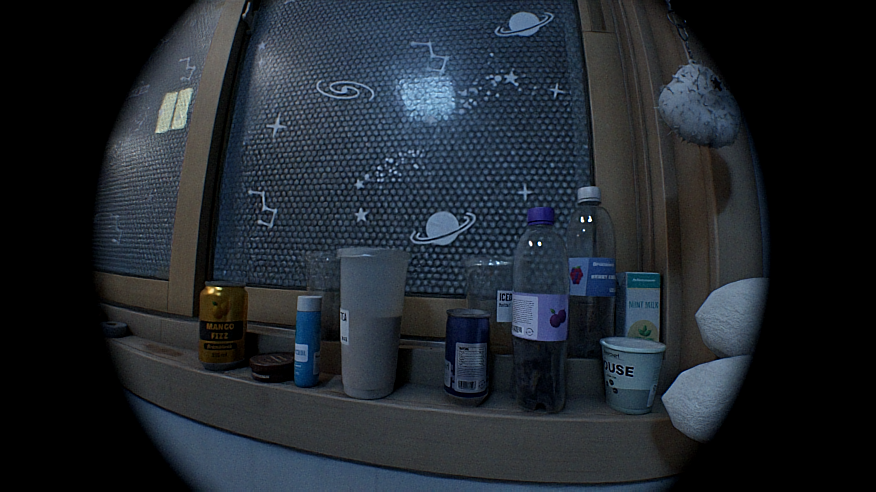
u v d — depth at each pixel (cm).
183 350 44.6
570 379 36.2
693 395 20.7
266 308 51.5
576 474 28.4
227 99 56.6
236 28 56.0
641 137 41.8
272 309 51.3
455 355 32.9
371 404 32.6
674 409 21.8
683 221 35.0
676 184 36.3
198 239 52.0
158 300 52.3
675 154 36.3
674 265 35.5
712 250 28.9
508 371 37.5
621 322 38.0
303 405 33.8
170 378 37.5
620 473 27.6
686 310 33.8
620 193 43.9
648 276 36.5
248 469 35.8
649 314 36.0
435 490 31.9
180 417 38.4
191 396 36.6
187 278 51.4
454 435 30.9
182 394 36.9
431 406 32.2
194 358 41.5
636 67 41.4
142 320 48.0
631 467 27.5
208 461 37.0
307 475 34.5
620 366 30.1
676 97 23.6
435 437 31.1
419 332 46.8
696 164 32.0
